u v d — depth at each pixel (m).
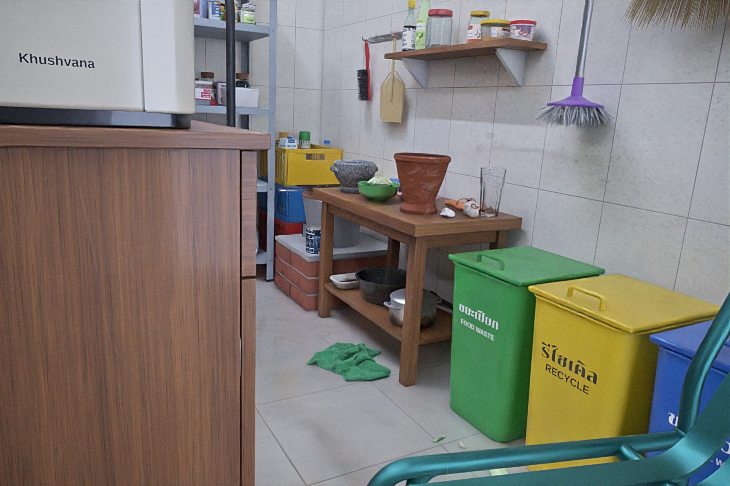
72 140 0.510
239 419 0.678
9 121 0.503
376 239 2.732
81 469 0.597
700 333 1.080
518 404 1.496
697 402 0.780
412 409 1.669
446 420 1.619
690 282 1.385
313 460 1.402
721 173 1.302
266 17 2.958
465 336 1.576
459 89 2.117
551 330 1.288
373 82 2.678
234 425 0.676
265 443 1.462
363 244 2.615
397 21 2.458
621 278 1.439
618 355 1.137
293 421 1.572
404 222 1.679
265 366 1.895
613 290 1.331
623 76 1.507
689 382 0.780
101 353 0.579
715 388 0.965
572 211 1.689
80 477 0.599
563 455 0.729
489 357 1.495
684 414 0.791
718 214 1.315
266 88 3.047
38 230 0.524
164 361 0.614
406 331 1.767
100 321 0.571
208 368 0.642
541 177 1.788
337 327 2.269
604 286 1.360
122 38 0.531
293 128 3.177
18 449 0.561
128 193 0.555
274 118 2.631
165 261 0.589
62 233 0.534
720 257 1.317
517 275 1.416
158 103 0.561
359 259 2.483
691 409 0.783
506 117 1.908
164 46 0.552
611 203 1.568
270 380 1.800
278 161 2.824
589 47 1.596
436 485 0.650
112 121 0.547
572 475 0.682
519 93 1.847
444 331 1.871
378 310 2.036
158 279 0.590
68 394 0.572
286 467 1.369
